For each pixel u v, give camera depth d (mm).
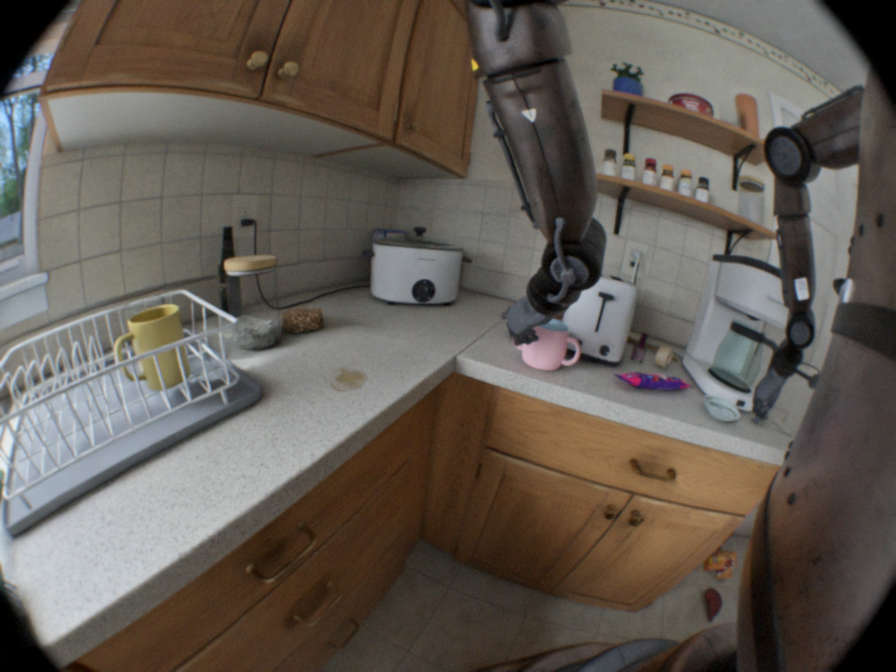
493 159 981
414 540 858
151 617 85
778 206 216
